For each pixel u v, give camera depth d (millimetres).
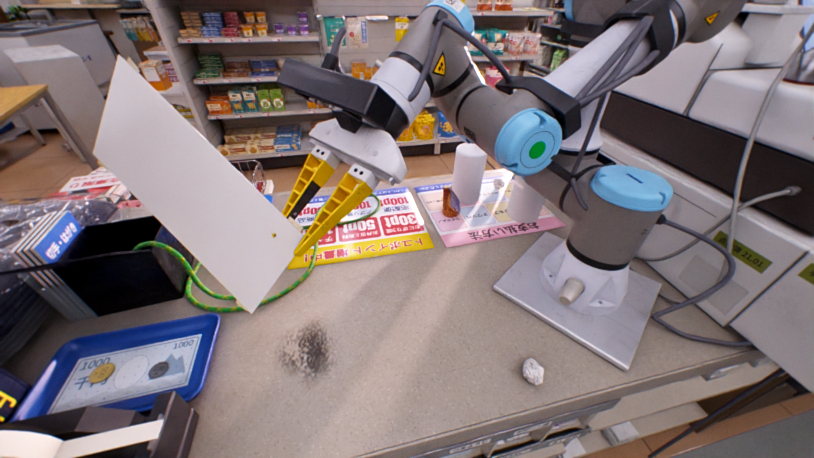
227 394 388
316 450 343
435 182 817
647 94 559
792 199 398
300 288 525
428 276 551
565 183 459
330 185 2356
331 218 301
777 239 399
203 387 395
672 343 453
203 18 2131
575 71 296
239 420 365
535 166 305
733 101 440
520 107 297
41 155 2691
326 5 2287
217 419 366
